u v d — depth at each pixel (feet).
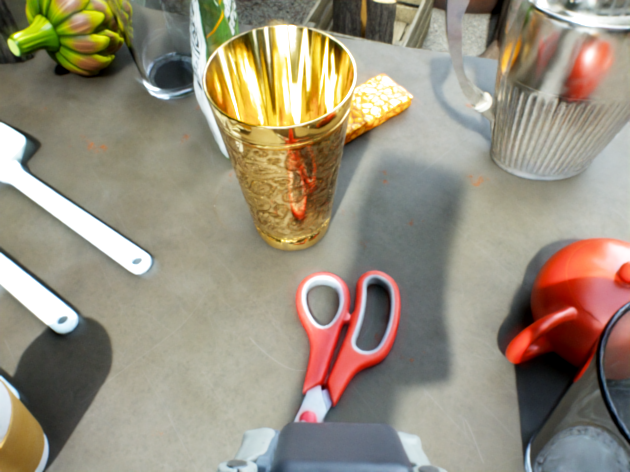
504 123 1.433
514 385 1.223
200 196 1.549
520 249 1.423
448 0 1.185
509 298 1.344
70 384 1.252
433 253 1.423
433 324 1.311
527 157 1.474
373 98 1.686
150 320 1.337
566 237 1.440
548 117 1.329
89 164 1.629
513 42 1.248
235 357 1.278
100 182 1.588
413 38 5.872
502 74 1.334
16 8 2.085
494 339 1.286
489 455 1.142
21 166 1.632
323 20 6.251
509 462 1.134
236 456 0.583
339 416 1.196
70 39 1.676
